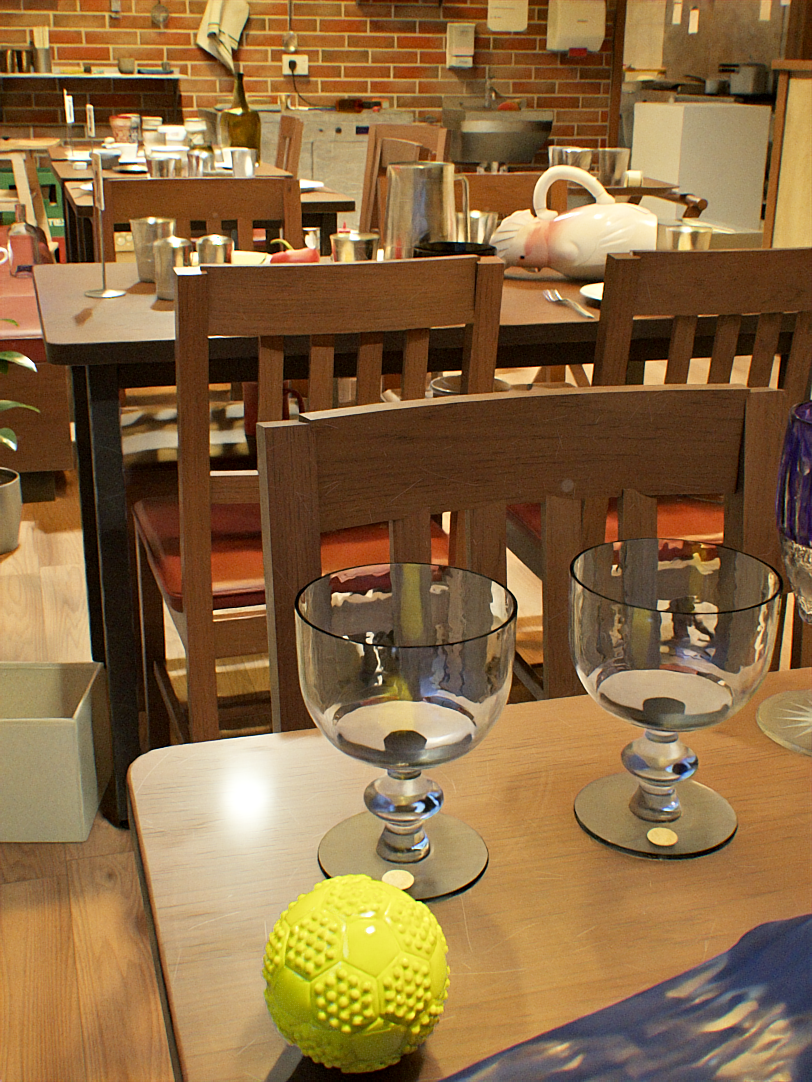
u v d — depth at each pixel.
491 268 1.619
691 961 0.559
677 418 0.990
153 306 1.977
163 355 1.760
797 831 0.654
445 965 0.491
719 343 1.747
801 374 1.812
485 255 1.912
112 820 2.047
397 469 0.935
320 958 0.467
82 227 4.058
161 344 1.754
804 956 0.530
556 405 0.966
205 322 1.539
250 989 0.539
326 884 0.500
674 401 0.985
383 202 2.694
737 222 6.219
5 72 6.187
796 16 7.261
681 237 2.124
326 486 0.910
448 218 2.119
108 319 1.877
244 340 1.783
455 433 0.946
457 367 1.932
